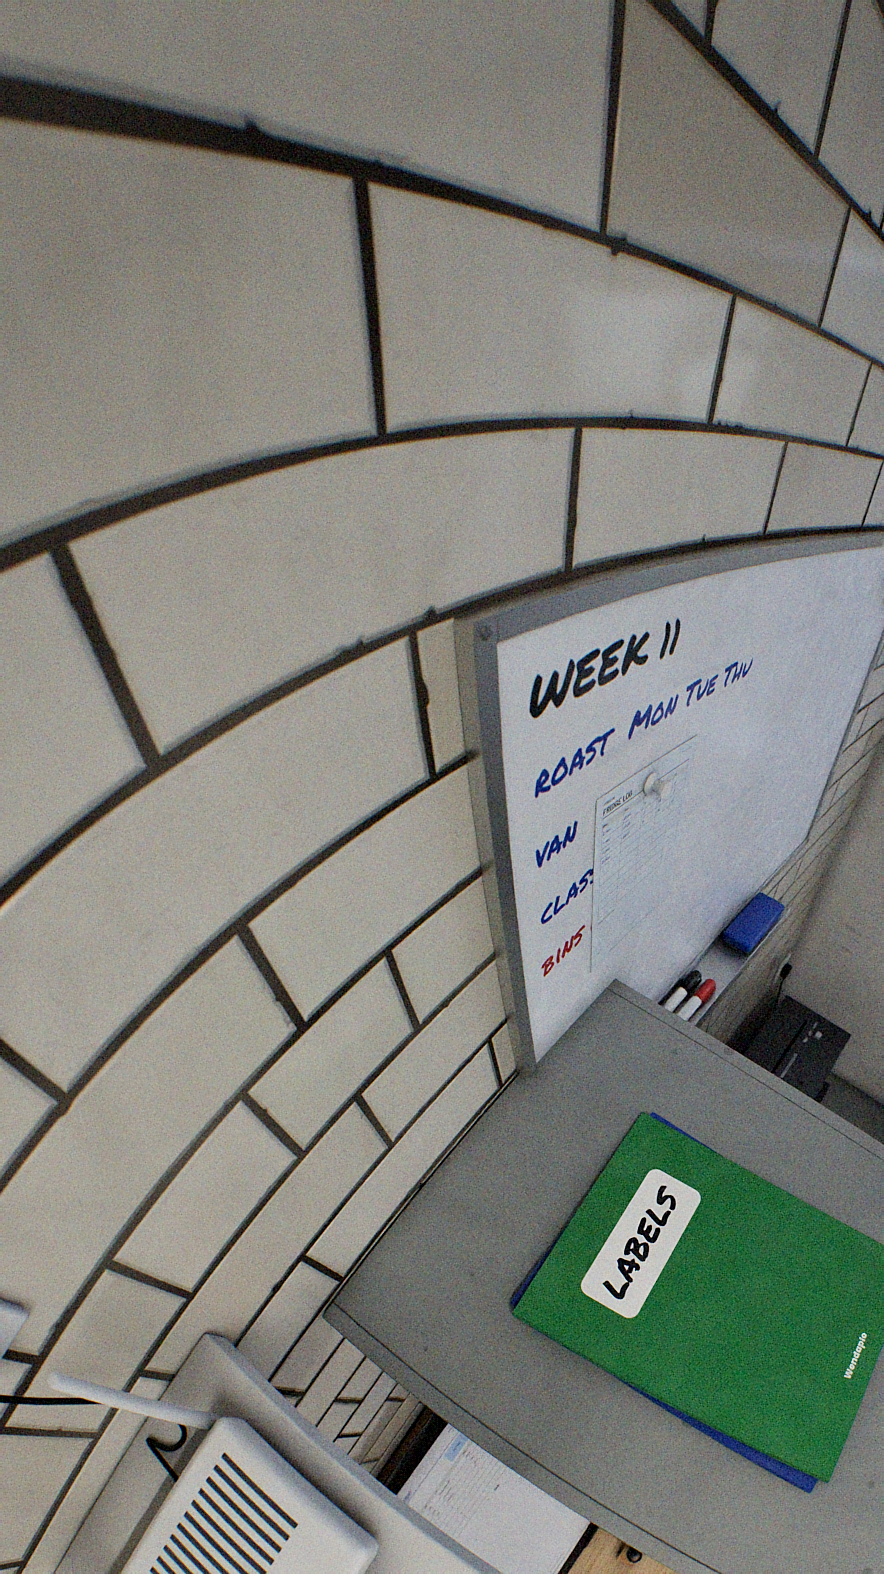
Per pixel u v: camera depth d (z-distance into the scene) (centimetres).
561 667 29.0
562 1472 46.1
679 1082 63.6
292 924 25.4
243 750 17.3
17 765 9.6
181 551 9.9
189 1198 27.1
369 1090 39.4
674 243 11.3
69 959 14.9
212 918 20.7
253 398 7.9
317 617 16.1
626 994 67.1
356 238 5.8
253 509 10.8
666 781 46.1
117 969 17.3
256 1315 38.2
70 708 10.2
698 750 50.7
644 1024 65.8
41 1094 15.9
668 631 34.6
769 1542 46.4
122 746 12.6
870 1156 64.1
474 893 37.9
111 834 14.1
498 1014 50.8
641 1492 46.5
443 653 22.8
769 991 197.9
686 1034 66.3
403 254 6.9
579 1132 59.2
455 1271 51.4
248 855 20.7
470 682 24.5
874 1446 51.4
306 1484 29.1
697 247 11.9
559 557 23.8
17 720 8.8
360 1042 35.7
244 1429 29.0
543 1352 50.0
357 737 22.0
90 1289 21.8
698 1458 48.6
